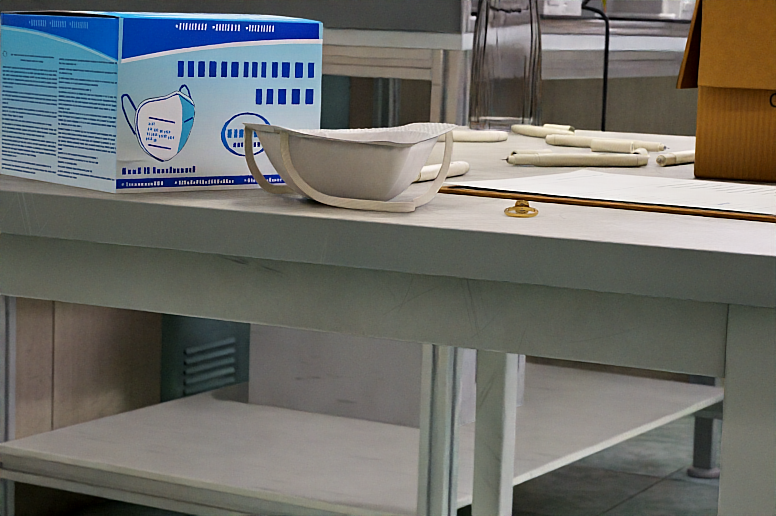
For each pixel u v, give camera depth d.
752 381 1.122
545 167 1.656
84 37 1.324
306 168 1.258
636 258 1.105
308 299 1.258
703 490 3.808
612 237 1.133
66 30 1.342
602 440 3.120
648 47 3.002
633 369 3.979
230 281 1.284
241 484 2.755
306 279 1.258
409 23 2.517
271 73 1.369
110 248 1.326
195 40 1.327
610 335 1.165
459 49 2.500
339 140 1.241
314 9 2.589
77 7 2.769
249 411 3.259
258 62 1.361
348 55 2.594
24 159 1.397
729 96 1.577
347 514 2.657
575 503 3.674
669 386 3.603
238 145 1.358
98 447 2.957
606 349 1.167
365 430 3.138
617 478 3.886
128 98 1.300
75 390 3.345
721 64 1.563
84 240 1.278
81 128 1.333
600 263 1.115
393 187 1.267
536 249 1.132
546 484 3.817
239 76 1.352
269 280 1.270
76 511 3.500
